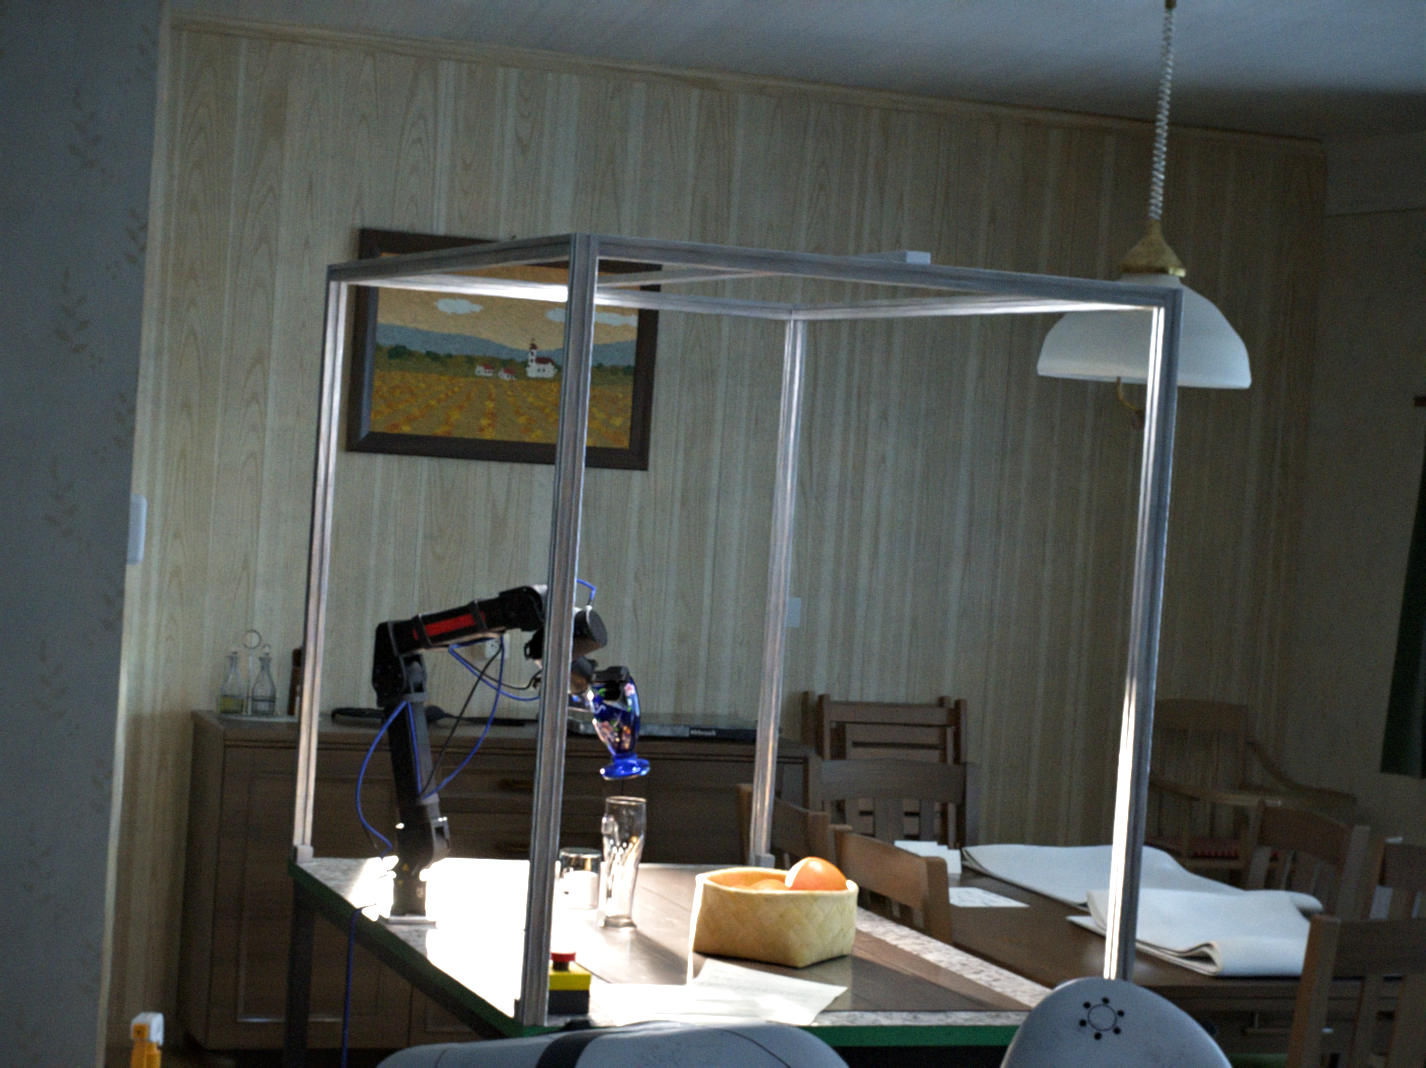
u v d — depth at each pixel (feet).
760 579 26.506
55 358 10.823
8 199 10.736
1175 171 27.697
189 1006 24.323
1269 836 20.702
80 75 10.799
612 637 26.062
